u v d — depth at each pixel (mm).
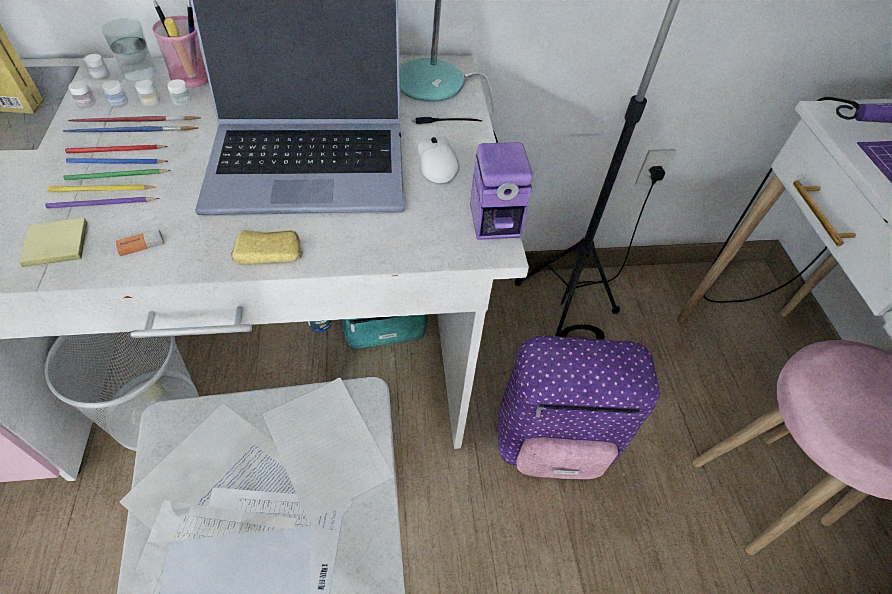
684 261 1878
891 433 1019
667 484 1425
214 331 848
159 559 849
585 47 1256
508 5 1166
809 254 1726
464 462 1435
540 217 1661
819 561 1330
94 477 1371
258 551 860
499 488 1399
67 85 1080
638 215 1698
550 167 1516
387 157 972
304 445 967
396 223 900
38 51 1141
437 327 1683
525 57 1260
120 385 1477
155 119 1024
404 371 1587
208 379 1544
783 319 1762
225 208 881
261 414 998
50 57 1153
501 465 1435
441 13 1164
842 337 1619
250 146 972
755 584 1293
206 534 872
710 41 1277
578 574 1288
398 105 1011
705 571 1305
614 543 1333
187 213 892
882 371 1100
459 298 919
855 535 1371
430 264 851
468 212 922
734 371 1638
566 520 1359
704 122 1453
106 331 891
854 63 1363
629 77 1327
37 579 1233
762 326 1741
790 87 1397
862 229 1037
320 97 992
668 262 1873
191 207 900
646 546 1332
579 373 1146
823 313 1674
